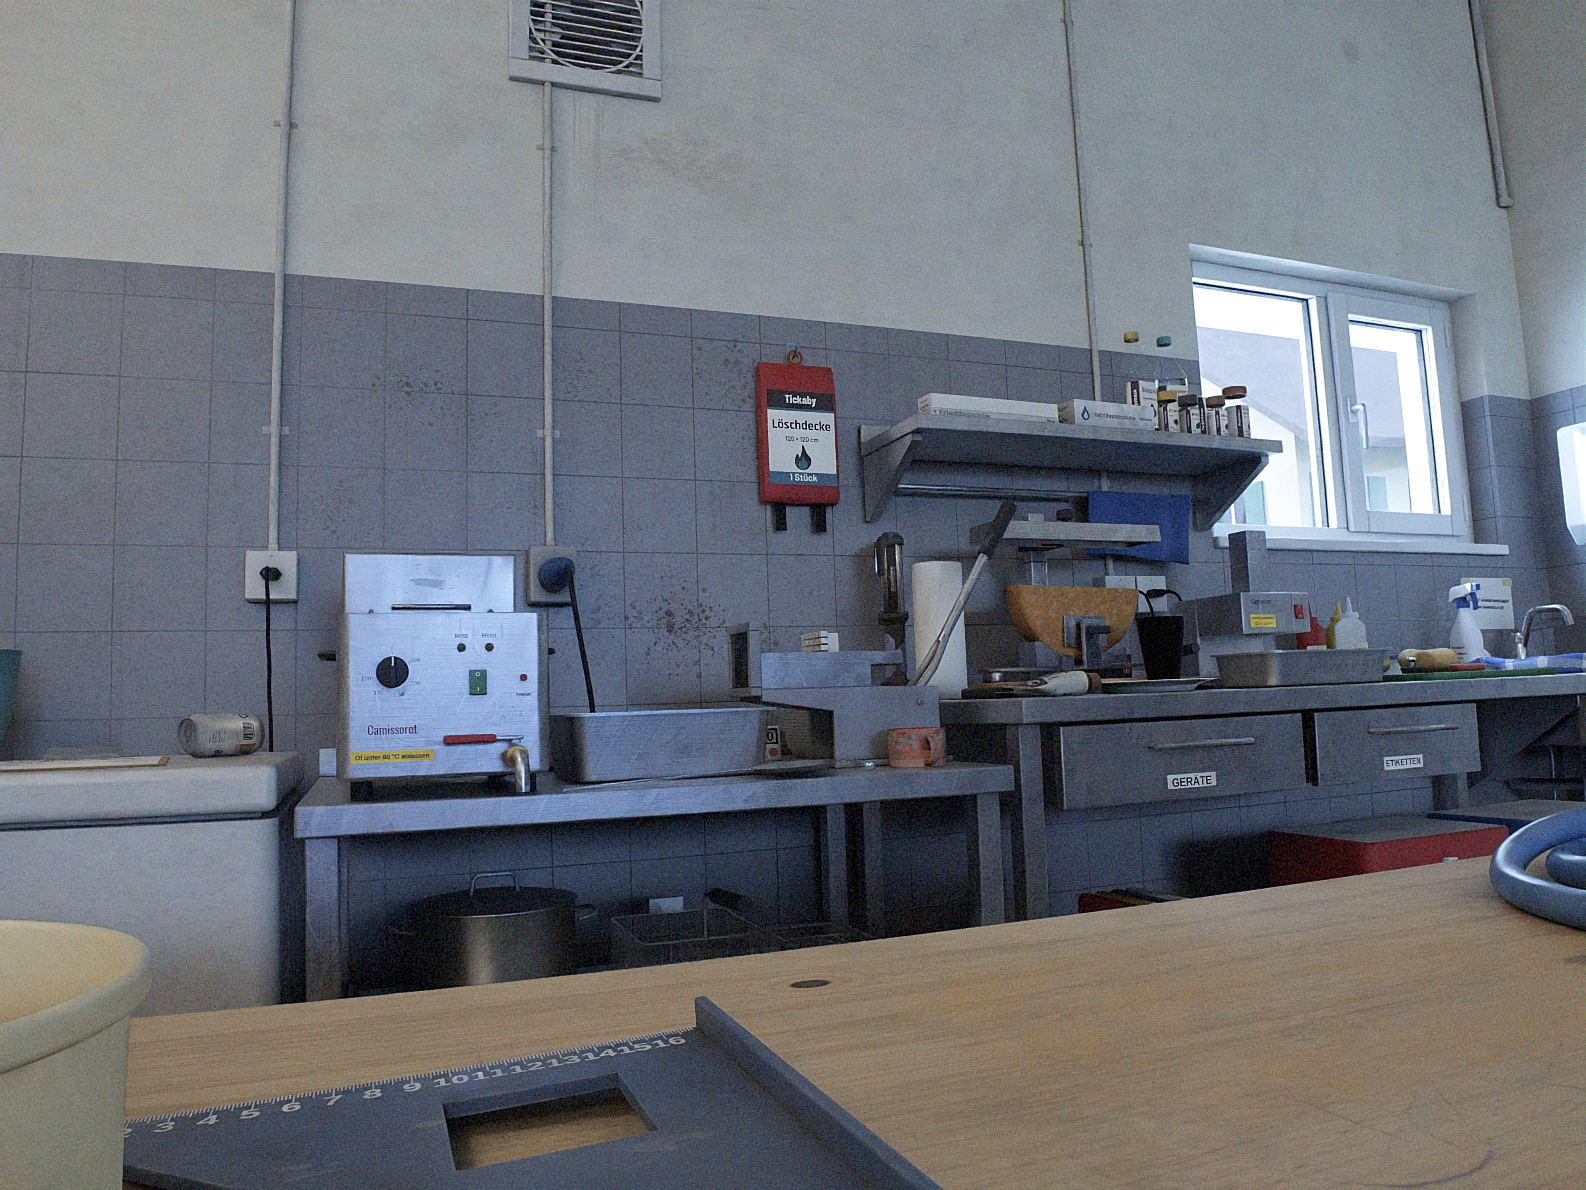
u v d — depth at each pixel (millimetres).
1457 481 3207
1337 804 2827
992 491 2471
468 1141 271
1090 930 493
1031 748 1723
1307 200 3017
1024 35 2723
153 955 1260
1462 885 550
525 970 1561
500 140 2218
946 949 468
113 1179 148
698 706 2245
